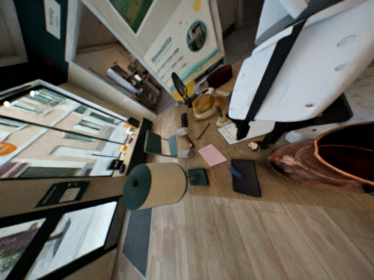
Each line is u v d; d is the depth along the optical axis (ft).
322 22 0.190
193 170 1.401
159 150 2.993
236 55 6.123
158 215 4.041
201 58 5.262
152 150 2.718
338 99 0.253
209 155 1.401
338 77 0.210
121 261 4.119
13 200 3.170
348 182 0.445
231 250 2.249
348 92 1.013
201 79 5.855
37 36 4.180
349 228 1.549
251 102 0.382
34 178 3.892
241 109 0.432
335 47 0.193
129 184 0.620
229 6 6.866
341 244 1.530
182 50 4.877
